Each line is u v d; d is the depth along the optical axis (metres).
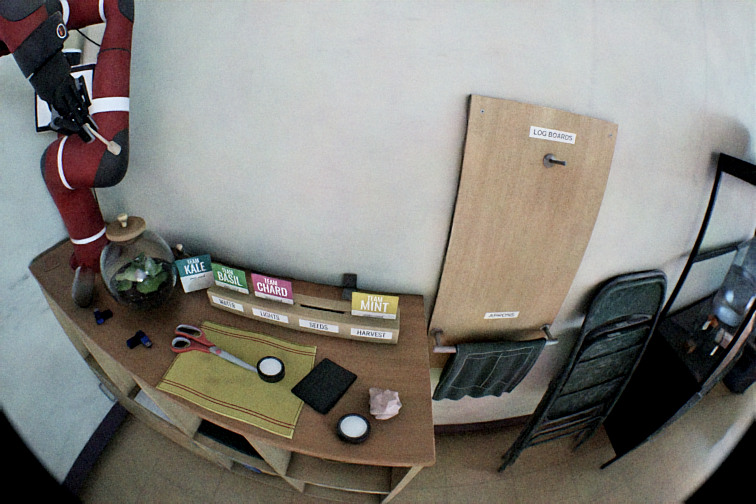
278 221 0.611
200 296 0.513
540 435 0.568
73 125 0.237
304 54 0.511
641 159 0.507
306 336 0.473
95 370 0.407
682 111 0.454
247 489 0.459
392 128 0.539
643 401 0.459
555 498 0.363
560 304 0.610
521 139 0.508
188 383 0.293
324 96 0.531
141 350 0.312
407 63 0.504
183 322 0.423
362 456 0.244
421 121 0.531
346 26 0.492
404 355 0.449
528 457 0.640
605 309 0.584
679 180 0.506
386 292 0.638
